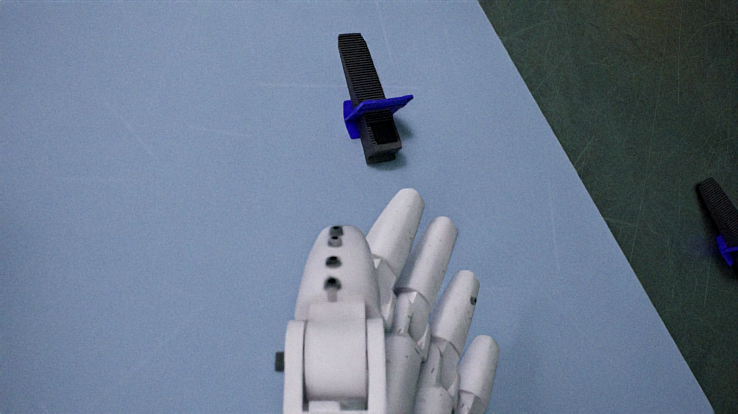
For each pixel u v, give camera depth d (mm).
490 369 209
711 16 479
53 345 279
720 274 435
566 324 379
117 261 295
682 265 423
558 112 408
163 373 293
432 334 197
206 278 308
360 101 343
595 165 412
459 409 196
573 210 396
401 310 182
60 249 287
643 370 394
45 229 286
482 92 387
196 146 318
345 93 353
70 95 300
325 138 344
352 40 357
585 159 410
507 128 389
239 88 331
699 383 410
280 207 328
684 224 431
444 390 185
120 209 299
